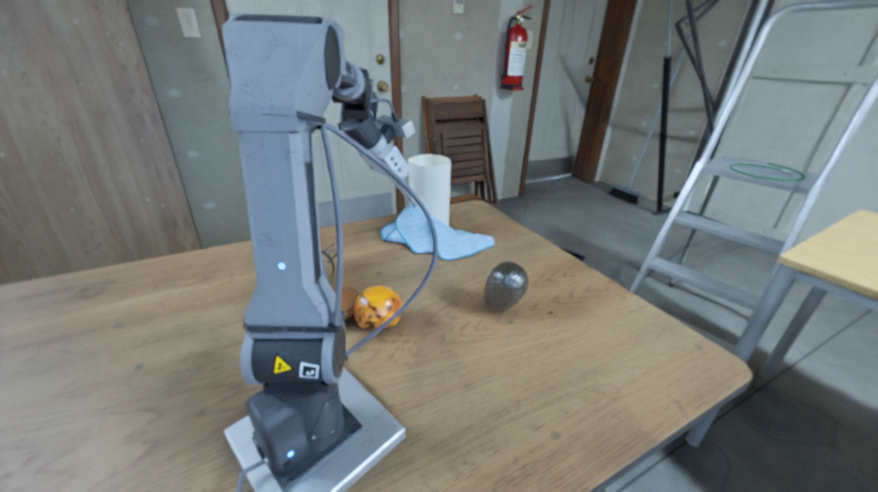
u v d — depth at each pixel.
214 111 1.919
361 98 0.578
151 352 0.536
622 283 2.034
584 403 0.476
